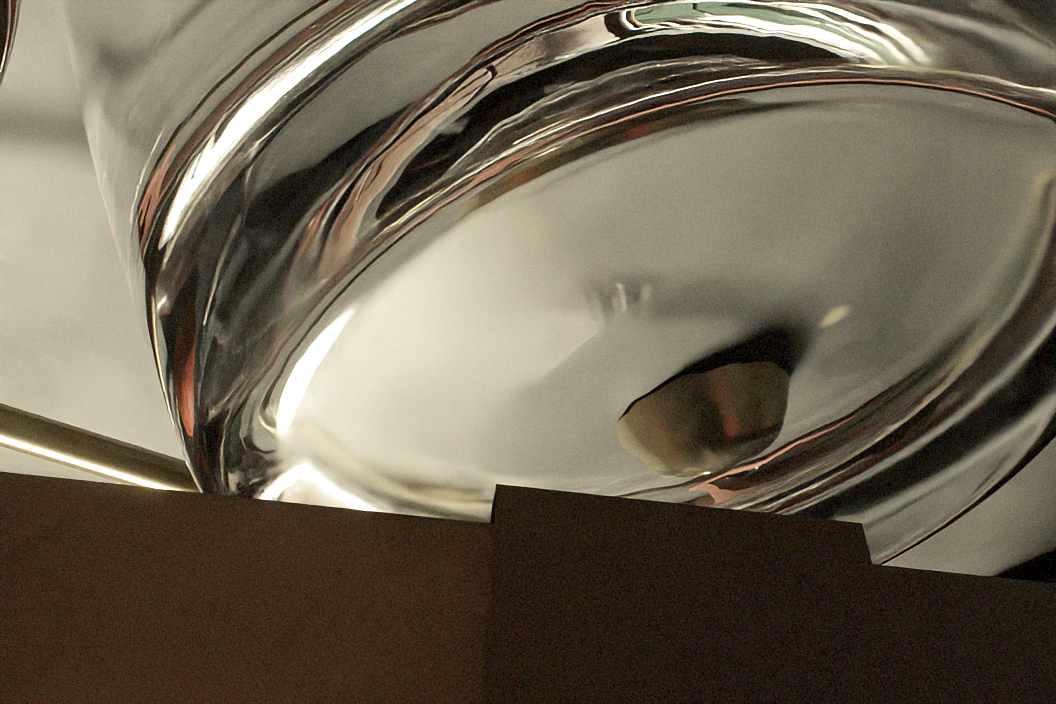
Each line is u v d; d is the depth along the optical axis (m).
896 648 0.082
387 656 0.077
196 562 0.081
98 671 0.075
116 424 0.351
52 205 0.317
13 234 0.319
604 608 0.078
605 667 0.075
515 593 0.079
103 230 0.323
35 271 0.325
